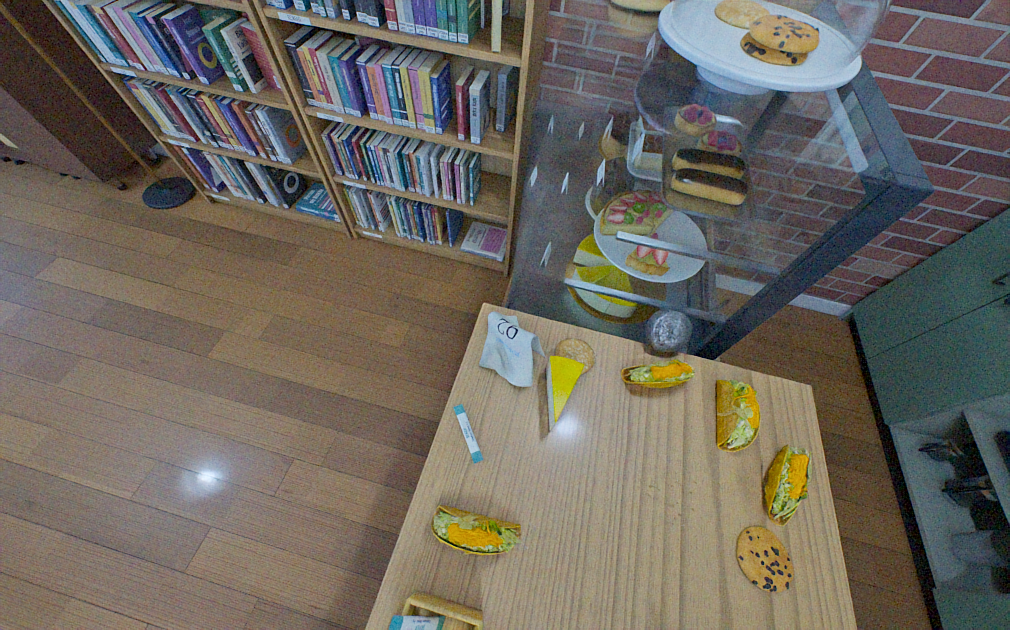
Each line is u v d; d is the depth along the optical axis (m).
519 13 1.213
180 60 1.397
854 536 1.418
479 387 0.661
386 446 1.477
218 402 1.524
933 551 1.302
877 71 1.117
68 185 2.097
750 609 0.517
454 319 1.805
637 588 0.521
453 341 1.742
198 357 1.619
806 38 0.425
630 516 0.569
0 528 1.258
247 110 1.500
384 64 1.212
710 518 0.575
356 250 1.989
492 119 1.450
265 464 1.414
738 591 0.527
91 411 1.473
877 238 1.560
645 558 0.541
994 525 1.360
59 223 1.952
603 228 0.777
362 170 1.625
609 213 0.794
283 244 1.977
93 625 1.146
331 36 1.286
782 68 0.439
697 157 0.655
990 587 1.255
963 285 1.396
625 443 0.626
